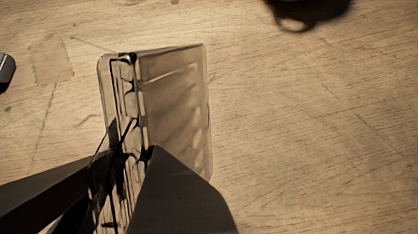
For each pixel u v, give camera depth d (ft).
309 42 1.296
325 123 1.047
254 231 0.842
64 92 1.176
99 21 1.437
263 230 0.843
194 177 0.244
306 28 1.352
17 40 1.375
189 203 0.193
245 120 1.067
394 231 0.829
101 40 1.354
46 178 0.267
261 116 1.075
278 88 1.149
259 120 1.065
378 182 0.914
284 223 0.852
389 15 1.386
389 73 1.174
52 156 1.008
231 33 1.350
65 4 1.531
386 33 1.313
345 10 1.419
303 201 0.888
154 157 0.323
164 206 0.192
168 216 0.177
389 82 1.147
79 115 1.107
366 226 0.840
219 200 0.194
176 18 1.429
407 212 0.858
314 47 1.277
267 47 1.287
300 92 1.134
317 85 1.151
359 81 1.155
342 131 1.025
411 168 0.937
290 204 0.884
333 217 0.857
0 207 0.207
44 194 0.237
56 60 1.287
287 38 1.317
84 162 0.318
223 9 1.458
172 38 1.344
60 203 0.260
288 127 1.043
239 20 1.403
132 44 1.330
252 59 1.247
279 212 0.871
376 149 0.980
